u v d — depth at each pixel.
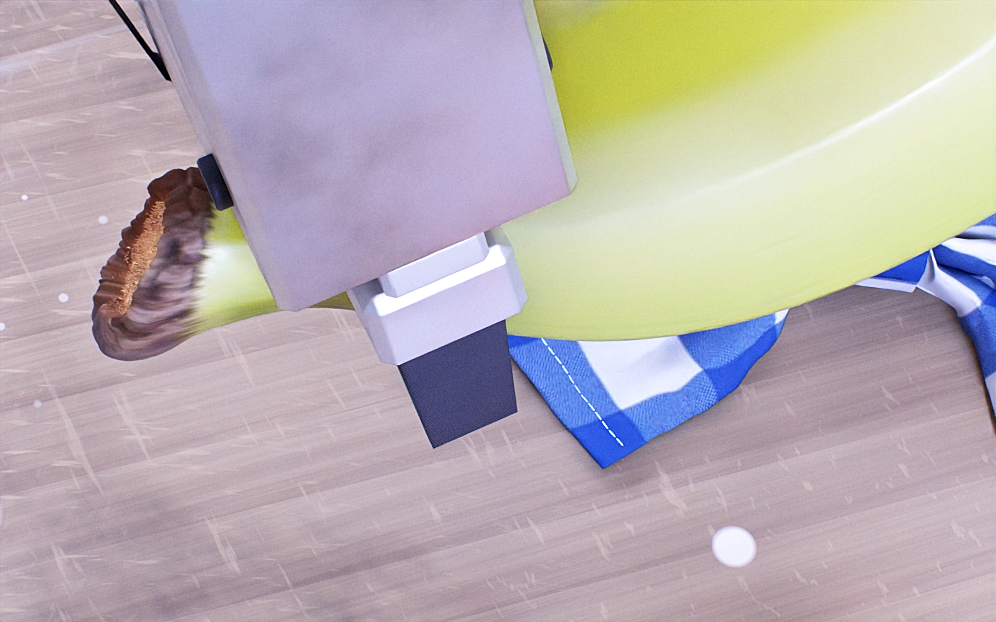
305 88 0.276
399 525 0.468
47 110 0.498
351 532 0.466
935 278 0.492
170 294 0.345
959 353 0.498
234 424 0.473
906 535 0.479
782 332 0.495
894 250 0.330
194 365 0.477
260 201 0.285
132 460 0.467
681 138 0.320
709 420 0.485
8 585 0.454
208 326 0.355
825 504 0.480
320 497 0.468
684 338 0.488
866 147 0.319
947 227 0.330
